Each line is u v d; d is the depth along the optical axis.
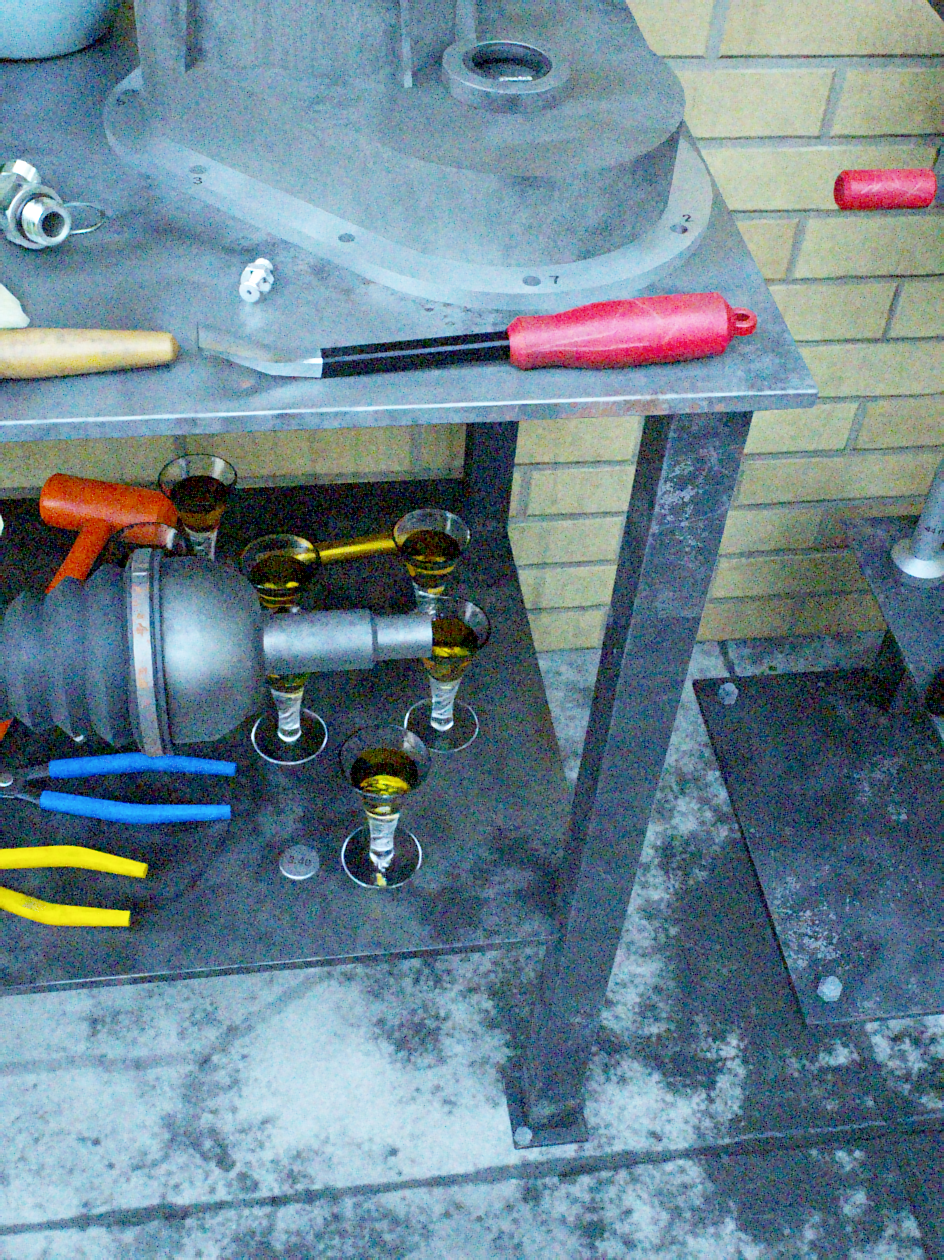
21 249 0.703
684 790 1.514
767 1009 1.345
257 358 0.632
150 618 0.603
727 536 1.540
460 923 1.040
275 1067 1.277
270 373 0.638
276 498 1.338
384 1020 1.314
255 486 1.400
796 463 1.478
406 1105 1.260
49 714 0.622
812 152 1.222
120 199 0.739
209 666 0.608
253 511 1.325
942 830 1.486
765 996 1.354
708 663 1.640
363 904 1.046
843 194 0.900
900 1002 1.347
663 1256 1.185
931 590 1.297
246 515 1.320
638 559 0.767
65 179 0.749
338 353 0.643
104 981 0.996
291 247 0.718
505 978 1.351
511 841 1.091
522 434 1.400
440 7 0.717
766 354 0.680
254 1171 1.213
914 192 0.902
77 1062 1.269
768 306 0.707
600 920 1.010
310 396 0.638
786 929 1.394
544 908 1.053
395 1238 1.182
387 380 0.649
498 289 0.688
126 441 1.340
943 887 1.438
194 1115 1.243
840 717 1.583
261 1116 1.246
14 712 0.624
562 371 0.661
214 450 1.361
